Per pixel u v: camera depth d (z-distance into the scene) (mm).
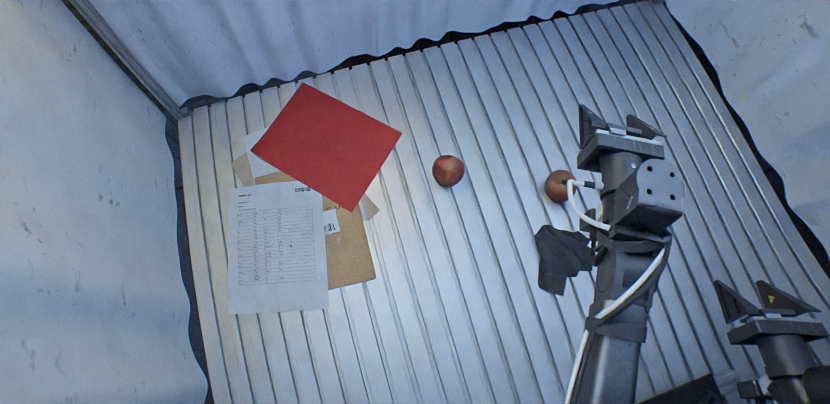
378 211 980
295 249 951
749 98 972
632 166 544
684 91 1057
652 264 453
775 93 900
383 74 1120
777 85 889
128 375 606
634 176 470
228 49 999
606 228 510
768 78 903
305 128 1069
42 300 485
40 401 428
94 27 756
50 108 599
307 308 901
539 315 872
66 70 661
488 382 834
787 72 856
